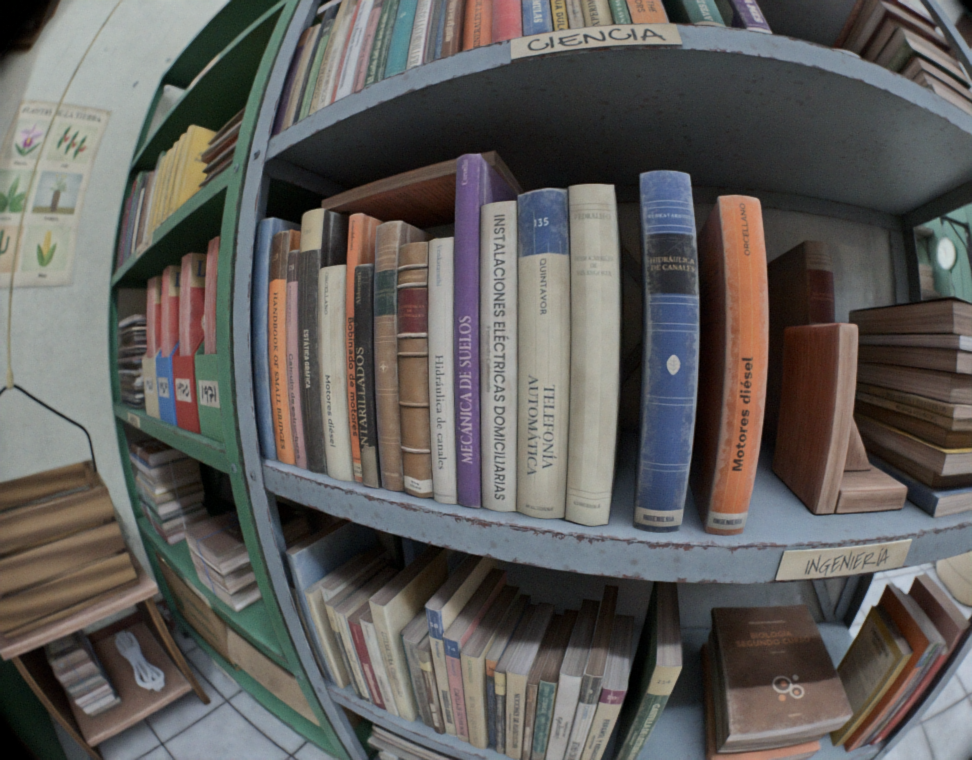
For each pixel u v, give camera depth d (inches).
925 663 4.45
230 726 19.51
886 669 6.24
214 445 15.17
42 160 10.34
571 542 8.95
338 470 12.16
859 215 13.34
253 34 13.57
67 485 18.70
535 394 9.46
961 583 18.18
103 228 22.48
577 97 10.74
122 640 19.08
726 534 7.92
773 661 11.59
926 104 3.03
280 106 11.99
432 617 11.89
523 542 9.42
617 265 8.43
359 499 11.32
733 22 6.24
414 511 10.55
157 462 25.08
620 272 10.09
